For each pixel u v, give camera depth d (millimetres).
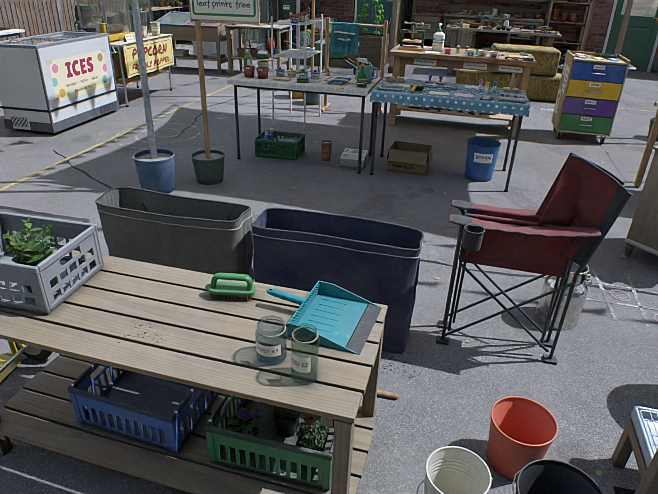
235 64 9116
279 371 1347
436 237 3366
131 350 1401
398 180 4259
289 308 1598
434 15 10181
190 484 1552
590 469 1795
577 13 9989
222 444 1564
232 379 1315
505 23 8586
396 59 5434
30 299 1575
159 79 7770
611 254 3228
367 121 5888
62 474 1718
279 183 4124
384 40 5797
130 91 6992
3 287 1628
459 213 3712
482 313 2628
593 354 2358
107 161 4482
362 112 4124
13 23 7882
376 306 1615
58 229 1736
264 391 1282
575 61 5094
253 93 7034
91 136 5124
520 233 2016
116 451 1647
